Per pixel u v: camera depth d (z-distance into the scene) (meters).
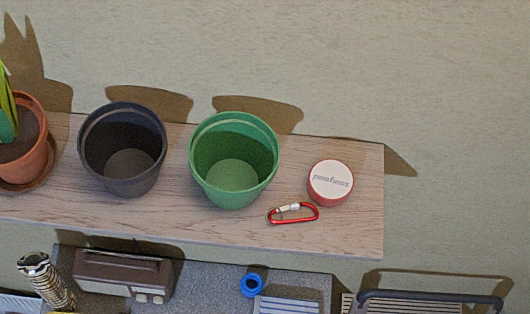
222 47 0.873
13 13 0.842
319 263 1.637
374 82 0.907
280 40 0.846
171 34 0.858
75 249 1.712
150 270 1.527
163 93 0.993
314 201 1.002
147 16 0.828
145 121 0.971
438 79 0.880
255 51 0.873
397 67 0.868
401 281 1.717
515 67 0.829
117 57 0.917
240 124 0.964
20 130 0.945
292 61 0.885
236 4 0.790
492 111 0.934
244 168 1.024
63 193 1.003
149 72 0.944
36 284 1.399
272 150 0.942
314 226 0.987
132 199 1.001
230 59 0.896
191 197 1.004
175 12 0.815
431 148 1.056
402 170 1.137
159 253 1.695
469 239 1.402
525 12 0.728
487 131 0.986
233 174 1.019
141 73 0.949
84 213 0.989
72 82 0.988
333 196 0.976
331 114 0.996
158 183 1.014
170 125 1.060
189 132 1.055
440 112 0.955
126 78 0.965
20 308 2.367
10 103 0.867
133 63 0.927
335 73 0.898
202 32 0.848
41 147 0.928
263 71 0.914
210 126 0.956
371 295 1.534
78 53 0.917
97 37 0.878
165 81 0.962
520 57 0.808
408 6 0.754
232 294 1.667
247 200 0.957
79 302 1.647
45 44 0.903
